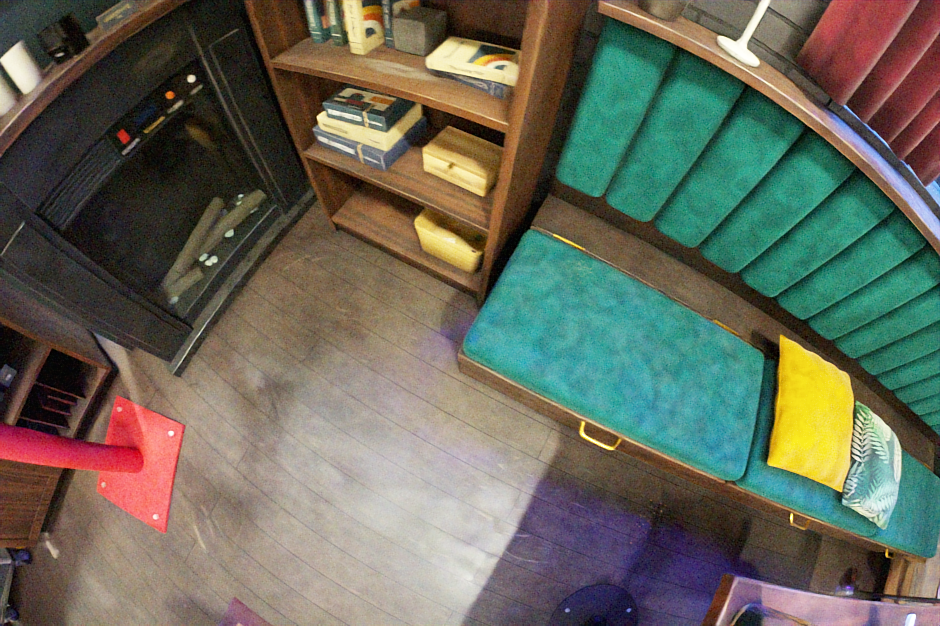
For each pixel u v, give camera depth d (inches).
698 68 19.20
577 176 34.19
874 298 22.16
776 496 25.04
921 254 15.84
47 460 19.08
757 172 22.69
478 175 34.73
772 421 28.02
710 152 24.38
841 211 19.59
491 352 29.90
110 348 42.63
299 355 46.25
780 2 13.74
